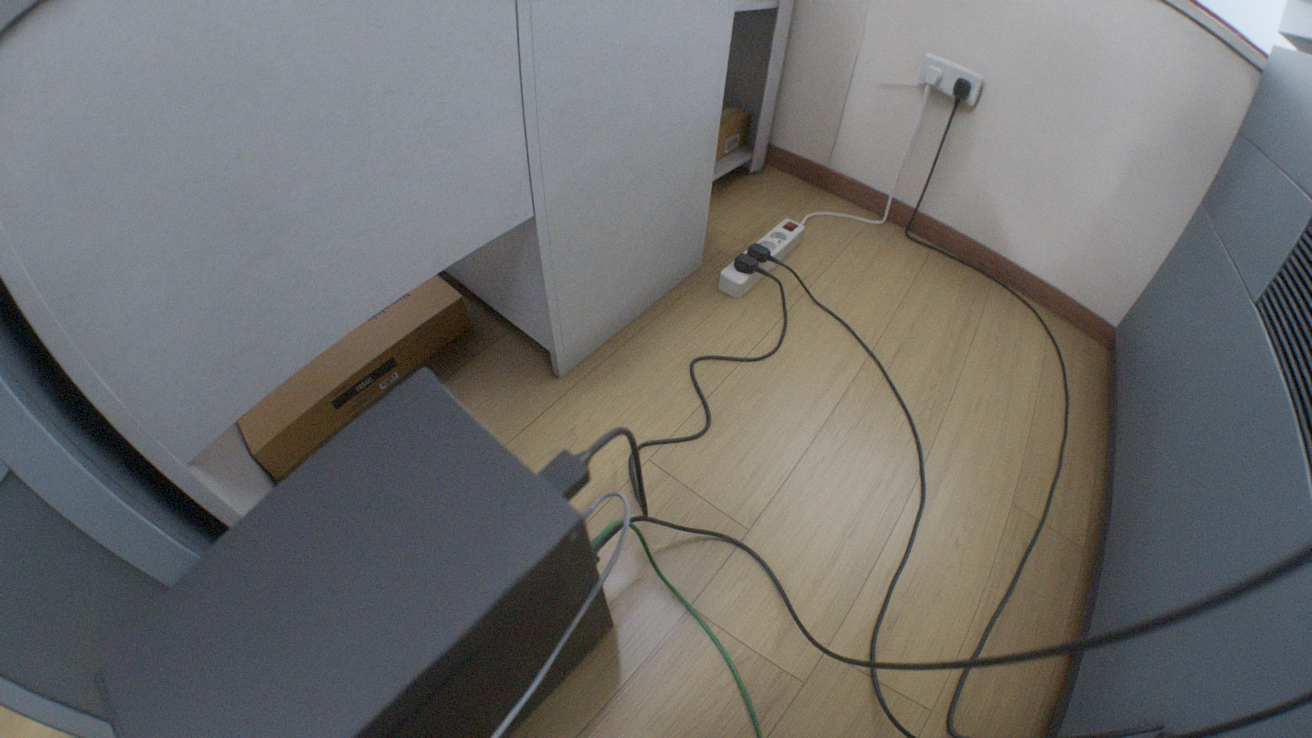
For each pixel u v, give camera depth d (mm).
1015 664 559
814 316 1021
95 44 109
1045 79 833
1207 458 432
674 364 903
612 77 578
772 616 619
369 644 219
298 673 194
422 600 244
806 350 955
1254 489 307
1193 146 658
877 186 1290
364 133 360
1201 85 570
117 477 240
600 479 739
